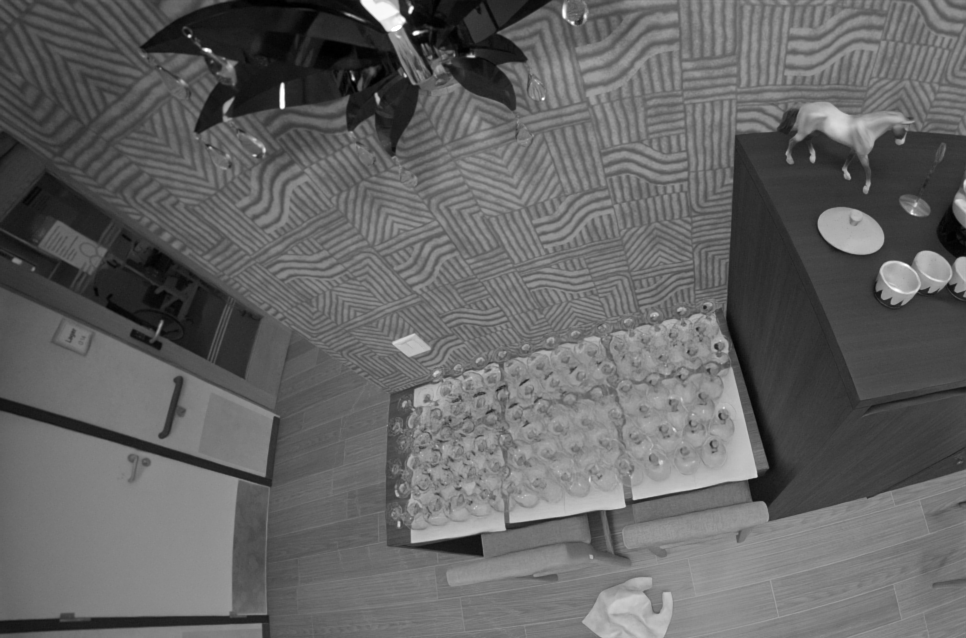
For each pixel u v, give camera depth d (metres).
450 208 0.650
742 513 1.036
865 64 0.509
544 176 0.652
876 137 0.487
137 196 0.318
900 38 0.456
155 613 1.111
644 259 0.942
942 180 0.600
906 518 1.865
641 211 0.795
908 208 0.568
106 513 0.970
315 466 2.109
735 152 0.678
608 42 0.437
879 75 0.530
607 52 0.453
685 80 0.524
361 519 1.990
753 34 0.455
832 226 0.539
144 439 1.205
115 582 0.954
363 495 2.033
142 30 0.173
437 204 0.631
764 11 0.418
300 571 1.908
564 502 1.050
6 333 0.596
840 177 0.599
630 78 0.504
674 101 0.560
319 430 2.185
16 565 0.591
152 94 0.230
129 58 0.185
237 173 0.388
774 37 0.461
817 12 0.420
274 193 0.454
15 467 0.627
